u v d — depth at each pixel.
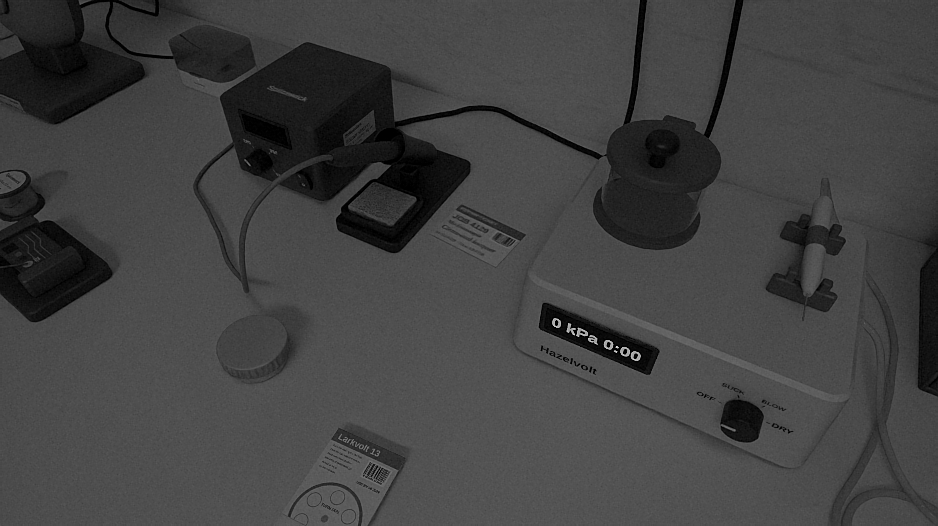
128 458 0.408
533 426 0.432
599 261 0.430
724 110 0.593
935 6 0.464
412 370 0.463
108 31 0.827
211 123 0.687
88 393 0.442
